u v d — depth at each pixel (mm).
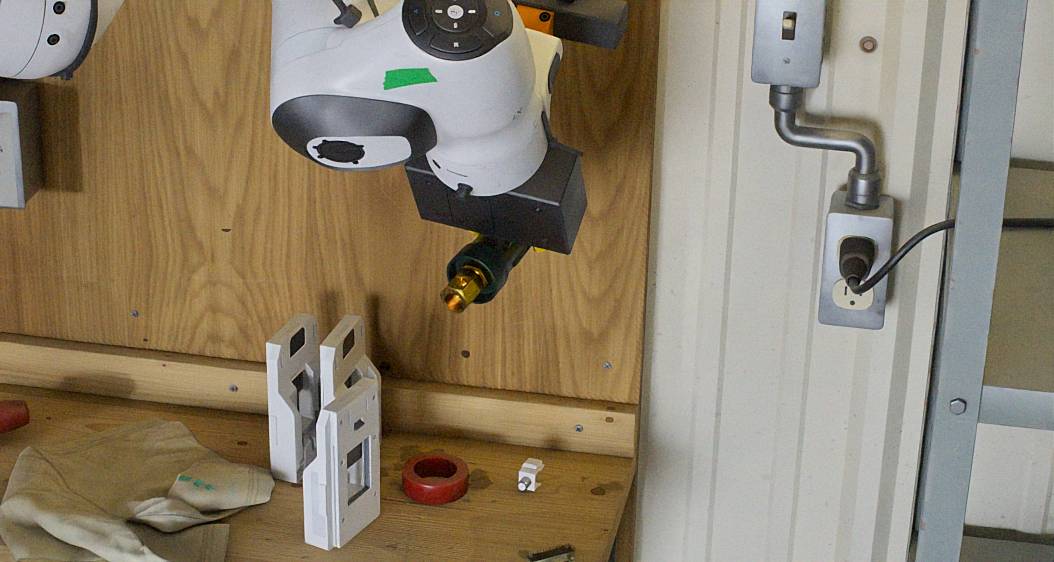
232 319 2028
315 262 1985
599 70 1853
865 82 1851
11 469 1945
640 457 2043
